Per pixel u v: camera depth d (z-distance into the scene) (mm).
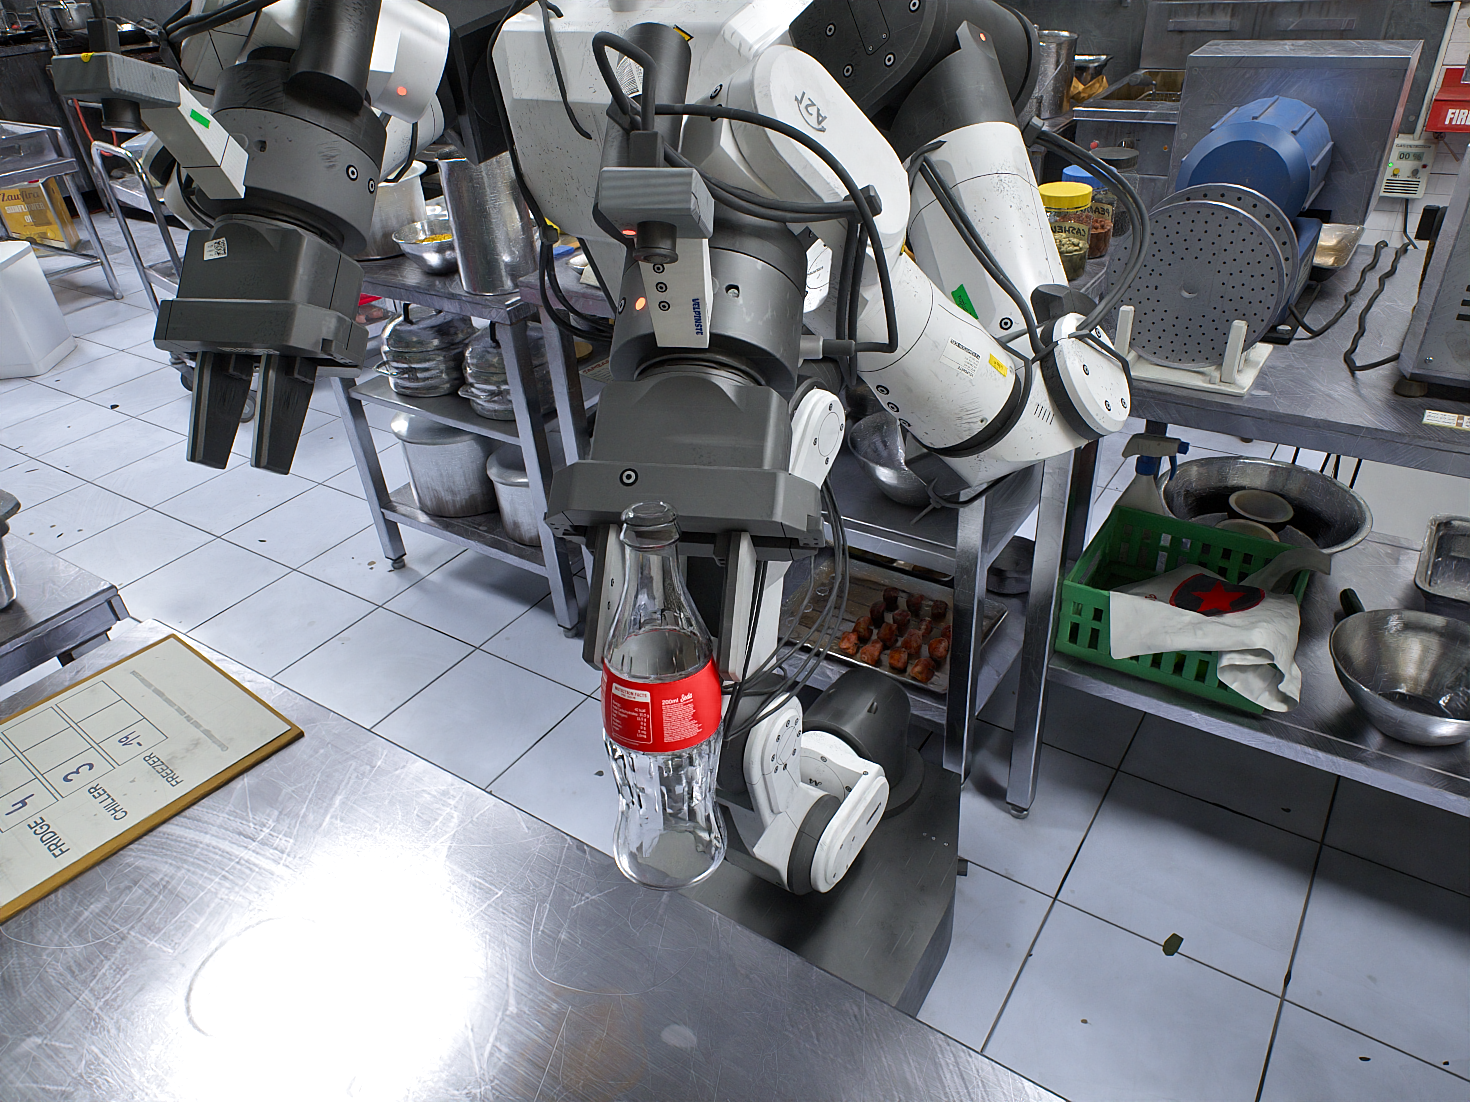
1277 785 1843
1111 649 1494
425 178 4300
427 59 593
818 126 476
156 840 764
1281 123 1278
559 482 453
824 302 538
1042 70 2753
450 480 2386
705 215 383
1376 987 1516
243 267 547
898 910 1472
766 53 465
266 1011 640
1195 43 2914
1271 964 1555
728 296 445
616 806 1902
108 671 931
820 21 717
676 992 630
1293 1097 1393
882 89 690
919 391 579
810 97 476
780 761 1145
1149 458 1678
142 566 2724
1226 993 1521
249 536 2818
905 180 518
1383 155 1382
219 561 2719
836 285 524
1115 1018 1499
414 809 772
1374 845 1724
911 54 671
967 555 1585
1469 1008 1482
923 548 1651
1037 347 612
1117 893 1675
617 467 441
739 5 744
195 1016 641
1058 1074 1436
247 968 666
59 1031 639
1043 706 1670
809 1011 614
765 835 1292
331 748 834
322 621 2460
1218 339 1260
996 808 1839
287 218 550
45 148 4316
